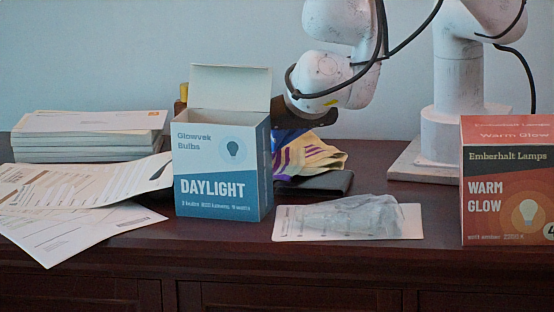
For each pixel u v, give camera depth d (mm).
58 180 2470
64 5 2669
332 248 2176
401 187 2390
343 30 2198
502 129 2163
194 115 2325
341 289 2236
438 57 2399
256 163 2241
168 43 2656
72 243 2229
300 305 2257
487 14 2248
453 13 2348
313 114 2266
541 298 2182
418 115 2614
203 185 2280
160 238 2225
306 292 2248
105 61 2689
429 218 2260
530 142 2104
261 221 2274
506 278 2166
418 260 2154
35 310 2353
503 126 2176
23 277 2329
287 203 2342
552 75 2548
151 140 2557
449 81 2395
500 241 2149
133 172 2466
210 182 2274
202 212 2295
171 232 2246
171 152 2516
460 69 2384
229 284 2268
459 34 2366
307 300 2252
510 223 2139
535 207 2128
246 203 2267
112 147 2554
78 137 2556
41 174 2501
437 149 2418
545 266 2122
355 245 2171
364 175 2449
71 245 2224
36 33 2696
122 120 2597
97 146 2560
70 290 2321
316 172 2417
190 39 2646
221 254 2209
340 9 2188
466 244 2155
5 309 2362
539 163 2107
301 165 2452
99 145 2562
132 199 2377
